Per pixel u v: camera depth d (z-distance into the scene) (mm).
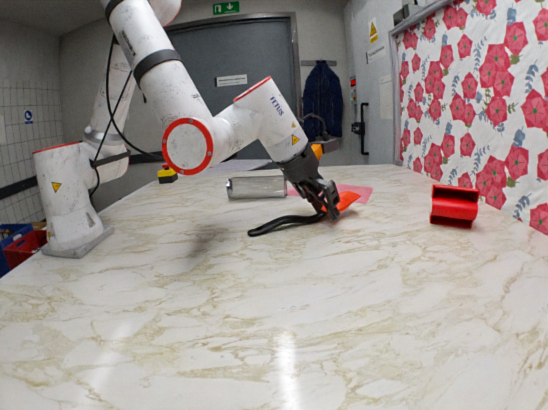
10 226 1466
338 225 504
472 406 111
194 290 323
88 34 2137
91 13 1900
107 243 467
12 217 1627
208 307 289
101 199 2748
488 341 167
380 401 148
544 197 320
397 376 168
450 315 221
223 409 155
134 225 565
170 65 308
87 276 341
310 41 2318
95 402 138
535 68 287
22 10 1182
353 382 173
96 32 2143
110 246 453
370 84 1687
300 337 235
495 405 100
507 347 148
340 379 178
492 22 370
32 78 1795
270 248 433
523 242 316
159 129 2540
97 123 473
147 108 2466
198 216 607
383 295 283
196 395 167
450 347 180
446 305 239
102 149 493
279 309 282
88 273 350
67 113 2407
